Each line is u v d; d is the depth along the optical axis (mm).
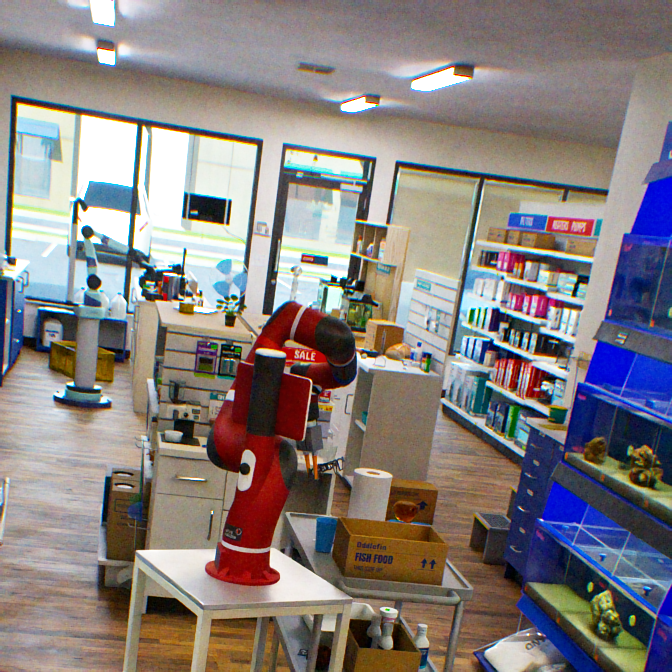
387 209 13035
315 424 3891
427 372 7948
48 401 10077
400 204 13082
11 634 4963
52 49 11407
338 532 3689
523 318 10665
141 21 8315
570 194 13266
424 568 3586
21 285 11500
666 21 5703
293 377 3162
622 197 6919
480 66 7982
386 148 12852
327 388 3846
